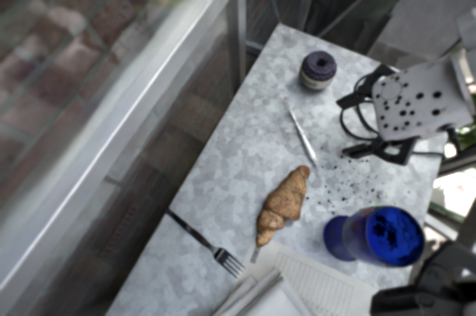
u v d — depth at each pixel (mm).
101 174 258
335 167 460
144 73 271
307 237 425
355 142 479
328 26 1044
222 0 326
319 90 516
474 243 470
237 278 391
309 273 407
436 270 185
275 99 510
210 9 309
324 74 466
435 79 308
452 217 1128
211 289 402
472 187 1118
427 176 456
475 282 189
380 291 220
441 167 743
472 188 1117
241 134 487
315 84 486
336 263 412
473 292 197
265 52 548
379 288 399
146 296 399
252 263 413
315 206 441
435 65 314
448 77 298
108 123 252
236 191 452
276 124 492
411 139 329
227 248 421
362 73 528
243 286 379
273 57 544
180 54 293
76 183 233
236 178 459
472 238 481
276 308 324
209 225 433
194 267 412
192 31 295
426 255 1135
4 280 208
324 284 402
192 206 444
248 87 520
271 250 419
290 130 488
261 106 505
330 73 470
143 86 265
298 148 476
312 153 459
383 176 457
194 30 298
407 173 458
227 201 446
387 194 446
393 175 457
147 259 417
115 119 253
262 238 398
